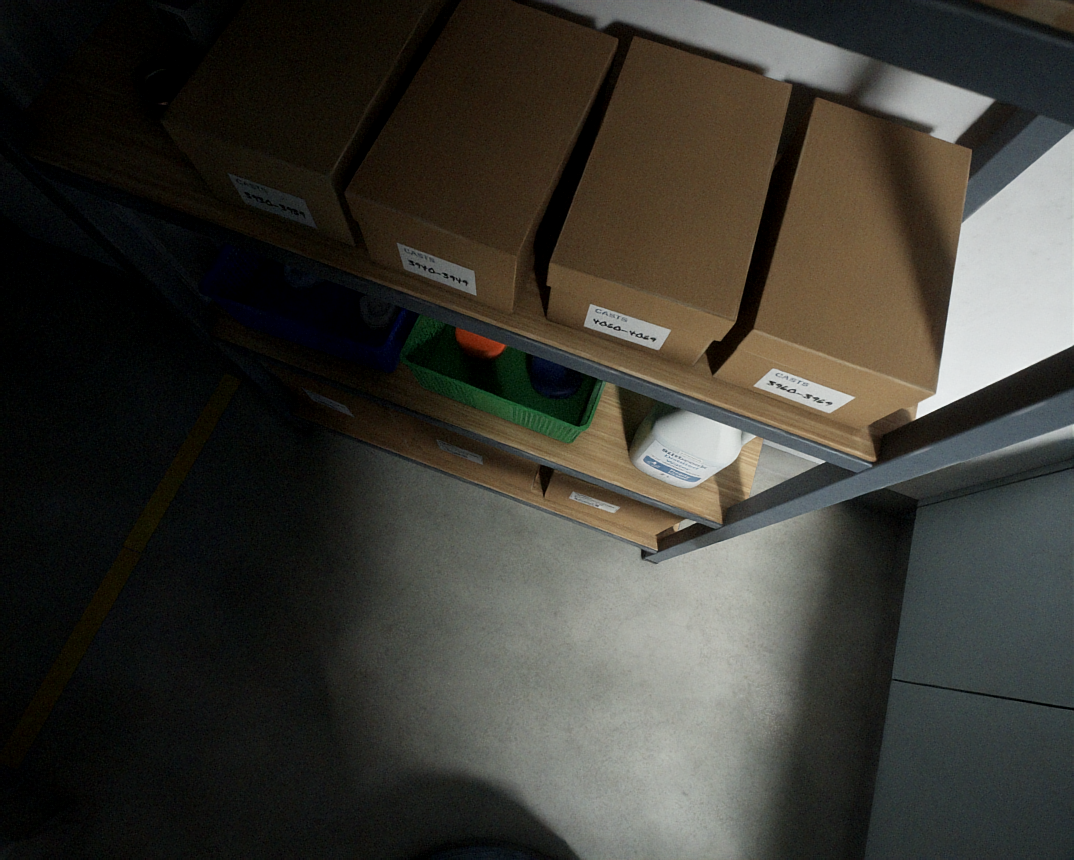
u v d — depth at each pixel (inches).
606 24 23.00
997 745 36.28
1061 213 23.55
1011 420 15.58
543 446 35.69
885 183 19.75
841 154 20.00
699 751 49.86
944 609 44.70
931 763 40.70
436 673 50.20
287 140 18.49
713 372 21.18
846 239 18.92
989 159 20.82
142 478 53.37
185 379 56.52
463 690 49.95
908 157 20.18
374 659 50.18
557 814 47.65
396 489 54.78
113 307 58.24
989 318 29.99
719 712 50.92
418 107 19.27
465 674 50.35
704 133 19.86
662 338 20.11
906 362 17.69
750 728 50.71
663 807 48.37
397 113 19.13
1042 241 24.98
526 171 18.81
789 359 18.41
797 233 18.85
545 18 20.92
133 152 22.41
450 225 17.97
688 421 28.30
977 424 16.44
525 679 50.58
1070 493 37.63
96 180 22.20
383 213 18.29
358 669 49.85
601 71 20.35
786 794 49.34
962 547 45.18
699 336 19.29
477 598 52.33
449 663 50.52
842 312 18.06
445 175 18.53
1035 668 35.65
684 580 54.18
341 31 20.03
